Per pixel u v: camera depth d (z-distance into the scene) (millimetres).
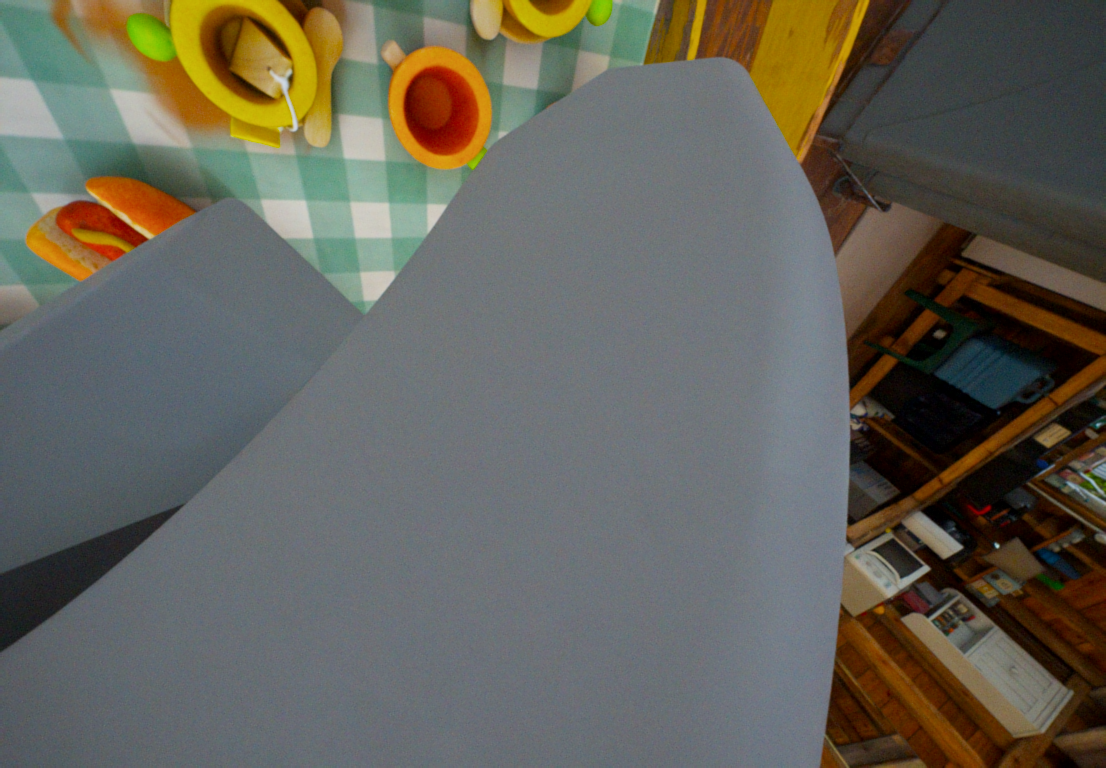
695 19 294
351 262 285
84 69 182
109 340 53
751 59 1083
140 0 176
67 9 170
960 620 2699
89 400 51
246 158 225
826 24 226
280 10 170
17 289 222
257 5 167
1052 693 2405
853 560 2648
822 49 232
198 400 63
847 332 2477
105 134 198
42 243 181
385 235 282
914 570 2660
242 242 73
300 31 176
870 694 2522
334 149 238
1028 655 2560
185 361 61
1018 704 2327
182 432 61
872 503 3035
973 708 2484
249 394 70
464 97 225
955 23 953
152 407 57
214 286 65
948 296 2413
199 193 227
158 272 57
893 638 2818
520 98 260
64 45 176
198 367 62
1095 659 2657
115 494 52
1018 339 2752
